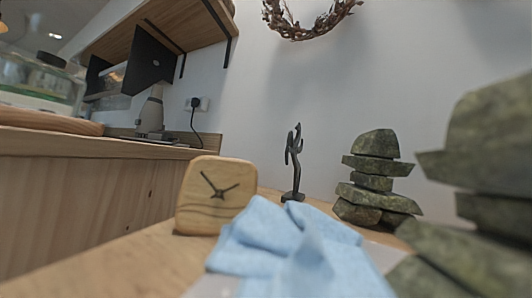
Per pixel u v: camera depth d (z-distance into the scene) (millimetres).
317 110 387
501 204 86
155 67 648
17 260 174
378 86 332
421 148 285
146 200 305
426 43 304
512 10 257
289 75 440
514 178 67
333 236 159
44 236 191
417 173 282
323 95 385
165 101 741
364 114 337
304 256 97
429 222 106
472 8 280
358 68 356
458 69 277
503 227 85
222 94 560
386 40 338
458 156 87
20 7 1772
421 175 279
